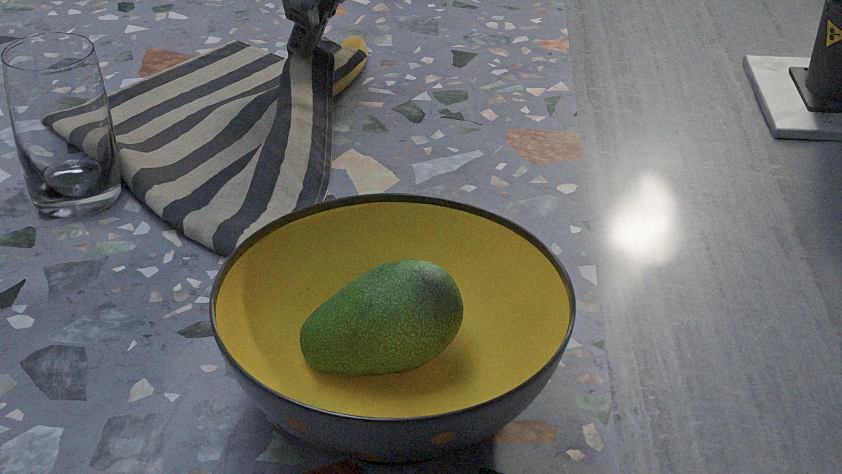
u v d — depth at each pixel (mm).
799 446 600
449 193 809
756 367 655
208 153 848
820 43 909
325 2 830
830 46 898
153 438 594
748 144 884
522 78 973
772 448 599
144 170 793
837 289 722
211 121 883
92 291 703
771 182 835
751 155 869
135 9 1089
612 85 970
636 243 763
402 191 811
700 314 697
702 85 973
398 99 935
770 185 831
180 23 1062
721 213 797
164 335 667
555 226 775
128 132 872
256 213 777
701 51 1033
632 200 810
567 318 573
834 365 658
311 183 807
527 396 526
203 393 624
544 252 613
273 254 633
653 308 701
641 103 941
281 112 835
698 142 885
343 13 1089
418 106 925
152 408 613
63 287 706
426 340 589
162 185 789
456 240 658
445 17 1085
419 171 835
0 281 710
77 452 584
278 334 625
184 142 862
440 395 616
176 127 882
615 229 777
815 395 635
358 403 609
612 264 741
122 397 620
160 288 706
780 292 718
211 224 746
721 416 619
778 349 669
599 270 735
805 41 1057
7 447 586
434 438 509
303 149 822
